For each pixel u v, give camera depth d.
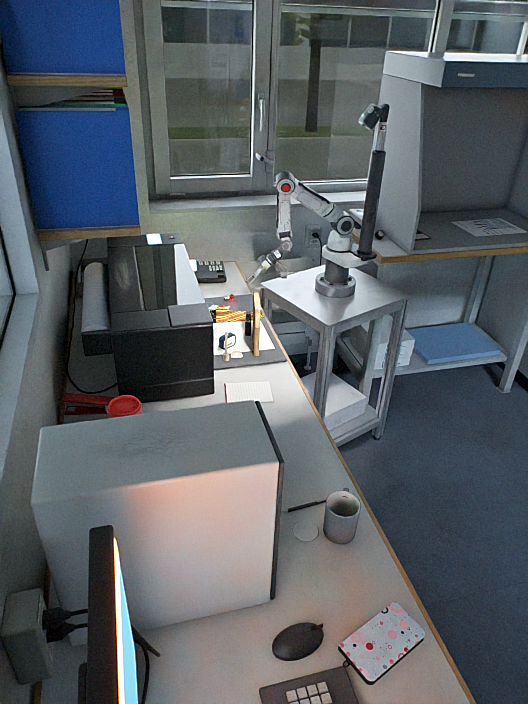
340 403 2.475
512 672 1.721
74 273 2.423
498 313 3.167
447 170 2.703
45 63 1.341
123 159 1.485
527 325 2.790
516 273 2.985
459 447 2.620
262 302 2.322
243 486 0.896
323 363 2.087
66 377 1.745
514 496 2.362
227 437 0.935
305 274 2.377
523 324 2.801
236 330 2.005
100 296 1.784
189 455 0.894
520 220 2.732
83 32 1.328
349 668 0.998
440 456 2.561
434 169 2.681
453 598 1.934
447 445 2.629
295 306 2.127
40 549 1.169
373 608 1.101
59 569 0.887
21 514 1.035
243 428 0.957
